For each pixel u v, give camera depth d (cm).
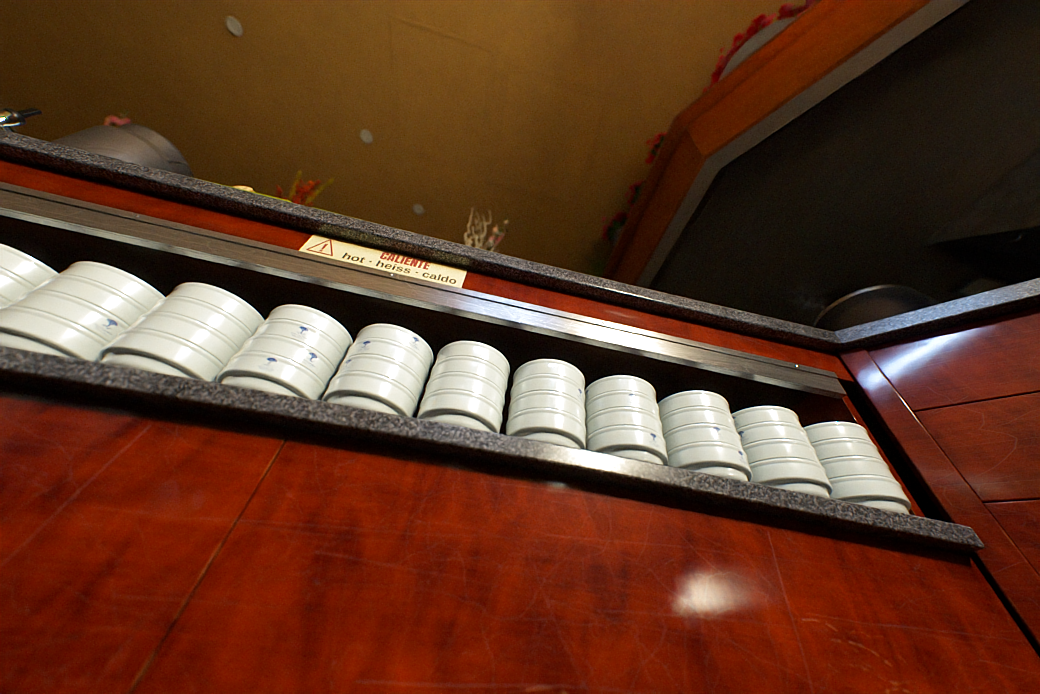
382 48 215.3
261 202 69.7
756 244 225.8
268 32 215.4
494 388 56.8
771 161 191.8
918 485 110.9
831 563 50.9
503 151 249.2
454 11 200.8
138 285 55.8
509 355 83.5
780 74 145.4
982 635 49.3
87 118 260.7
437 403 52.3
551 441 52.3
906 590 50.9
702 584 45.4
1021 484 58.2
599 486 50.6
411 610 37.6
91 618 33.0
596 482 50.9
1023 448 60.4
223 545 38.0
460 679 35.2
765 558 49.3
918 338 77.0
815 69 132.3
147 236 62.0
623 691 37.2
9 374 42.5
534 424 53.3
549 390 57.2
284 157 266.5
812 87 132.0
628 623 41.0
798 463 58.3
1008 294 71.2
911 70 162.5
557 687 36.3
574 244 296.3
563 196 268.0
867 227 213.1
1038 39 153.6
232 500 40.6
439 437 47.0
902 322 77.6
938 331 76.0
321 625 35.6
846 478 61.2
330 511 41.8
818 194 201.9
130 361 46.7
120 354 47.2
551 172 256.4
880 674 43.5
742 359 74.9
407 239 72.1
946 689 44.2
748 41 169.0
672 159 182.1
